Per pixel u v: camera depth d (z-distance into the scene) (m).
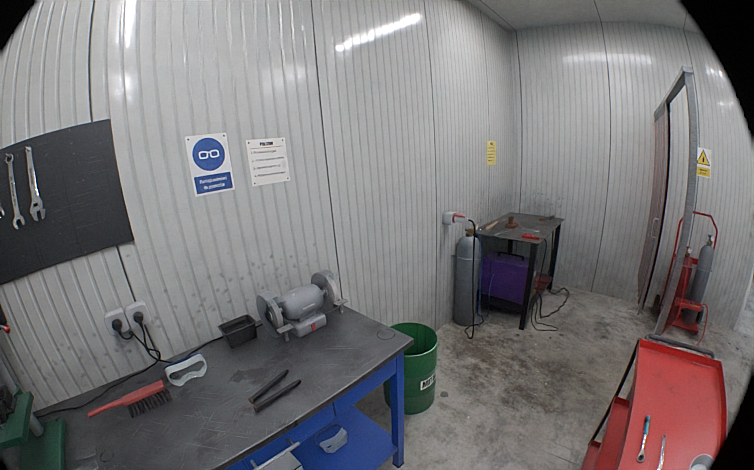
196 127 1.003
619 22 1.739
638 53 1.745
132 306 0.929
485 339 2.402
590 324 2.339
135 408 0.796
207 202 1.099
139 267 0.961
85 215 0.786
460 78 2.134
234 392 0.896
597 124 2.363
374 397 1.925
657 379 0.730
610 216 2.537
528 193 3.174
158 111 0.892
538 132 2.865
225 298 1.228
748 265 1.308
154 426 0.733
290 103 1.246
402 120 1.766
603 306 2.571
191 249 1.090
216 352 1.115
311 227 1.469
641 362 0.836
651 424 0.580
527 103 2.841
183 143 0.985
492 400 1.761
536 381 1.843
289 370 0.997
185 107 0.955
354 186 1.608
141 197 0.923
